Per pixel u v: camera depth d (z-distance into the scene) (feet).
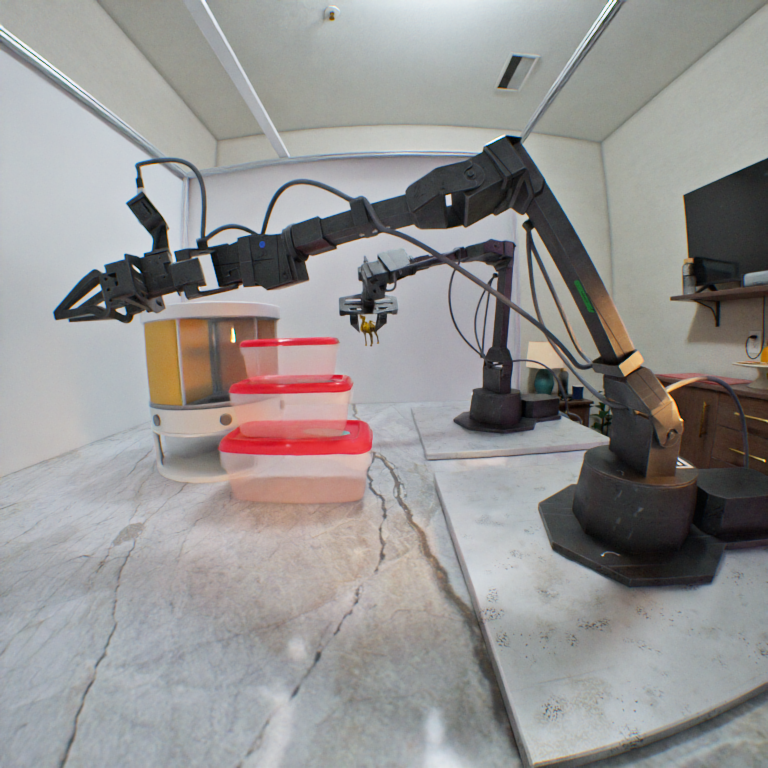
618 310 7.605
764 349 3.574
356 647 0.701
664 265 5.878
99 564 0.906
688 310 5.359
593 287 0.916
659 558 0.796
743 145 3.522
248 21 3.832
